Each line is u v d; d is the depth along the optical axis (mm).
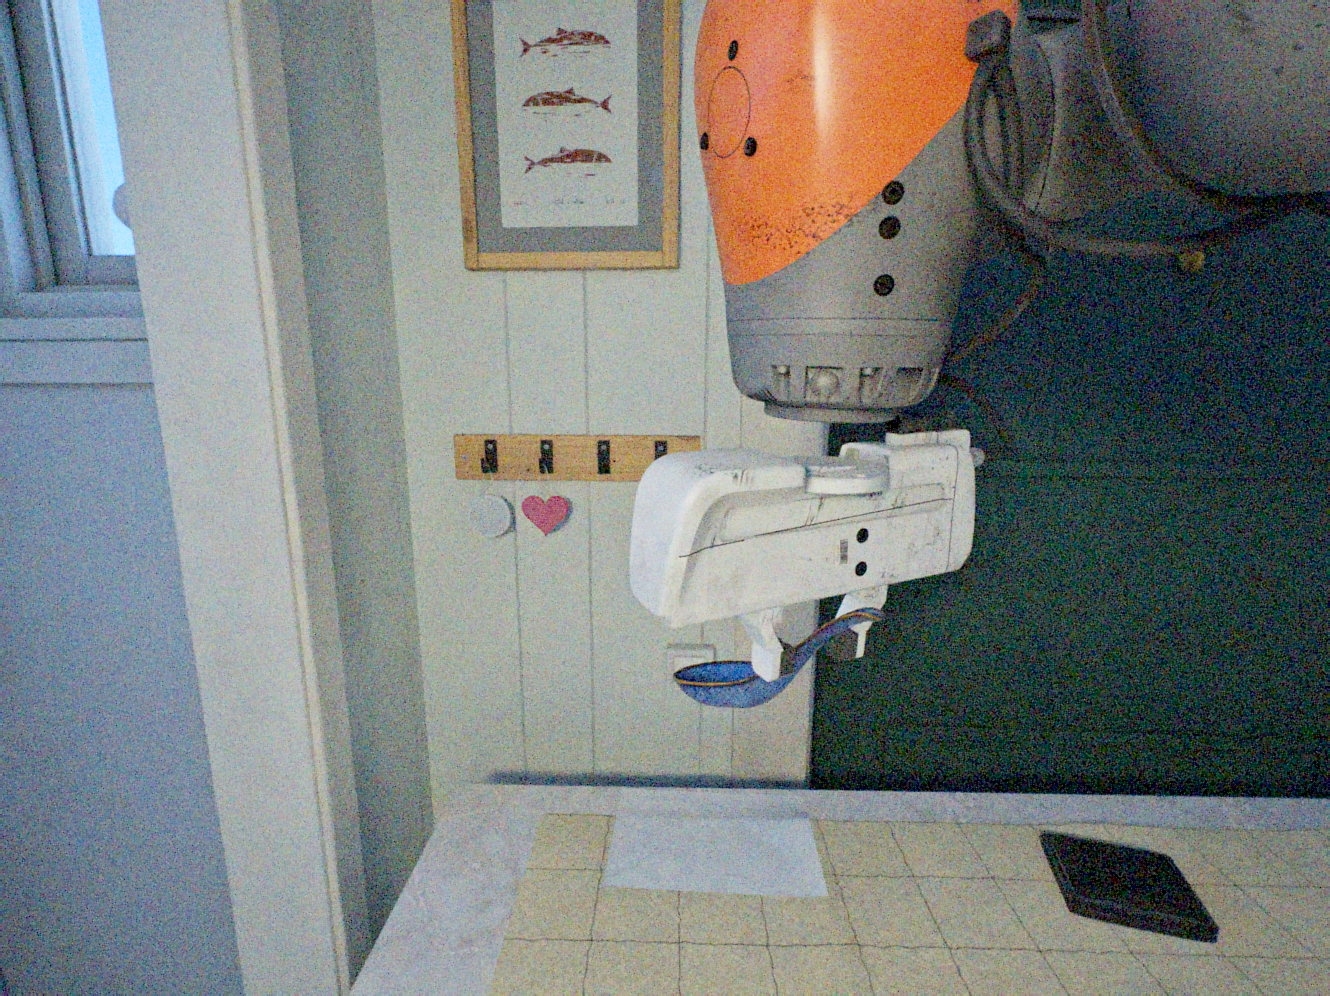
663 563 266
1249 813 694
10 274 889
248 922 665
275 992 681
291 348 569
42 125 899
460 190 738
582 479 803
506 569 848
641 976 501
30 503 873
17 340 819
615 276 767
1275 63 121
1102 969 506
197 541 586
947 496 334
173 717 924
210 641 605
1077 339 808
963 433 349
